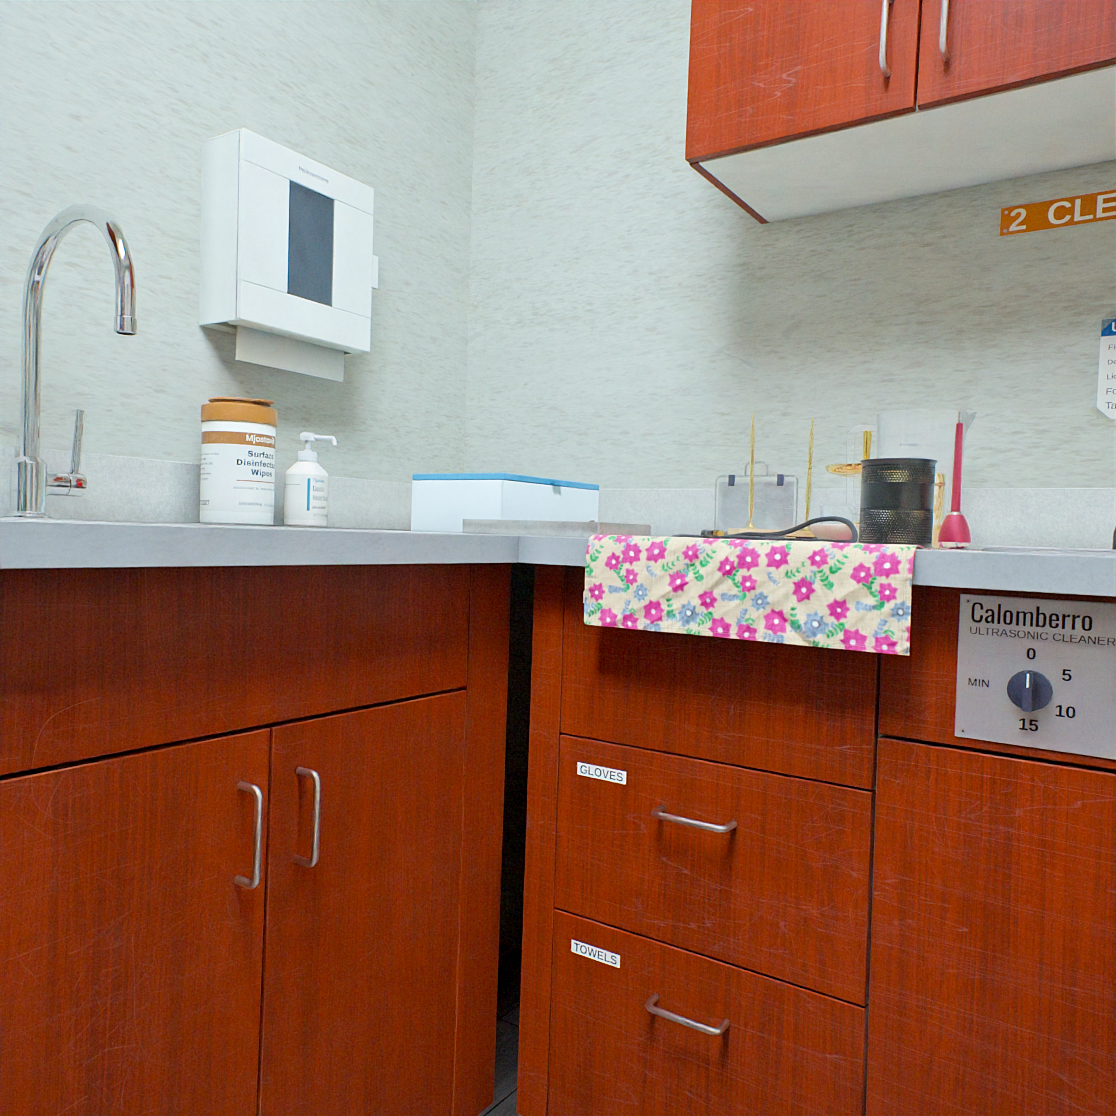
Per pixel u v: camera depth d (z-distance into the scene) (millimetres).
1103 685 885
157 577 838
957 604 959
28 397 1217
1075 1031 901
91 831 797
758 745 1081
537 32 1973
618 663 1189
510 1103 1464
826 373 1619
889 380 1558
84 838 792
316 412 1724
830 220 1616
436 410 2004
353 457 1806
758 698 1081
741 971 1094
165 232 1458
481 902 1261
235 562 856
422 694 1241
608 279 1872
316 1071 1024
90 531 741
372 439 1847
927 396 1524
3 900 740
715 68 1384
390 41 1848
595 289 1890
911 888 985
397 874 1119
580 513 1656
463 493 1506
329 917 1030
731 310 1720
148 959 848
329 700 1015
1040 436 1431
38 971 766
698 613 1067
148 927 846
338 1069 1052
